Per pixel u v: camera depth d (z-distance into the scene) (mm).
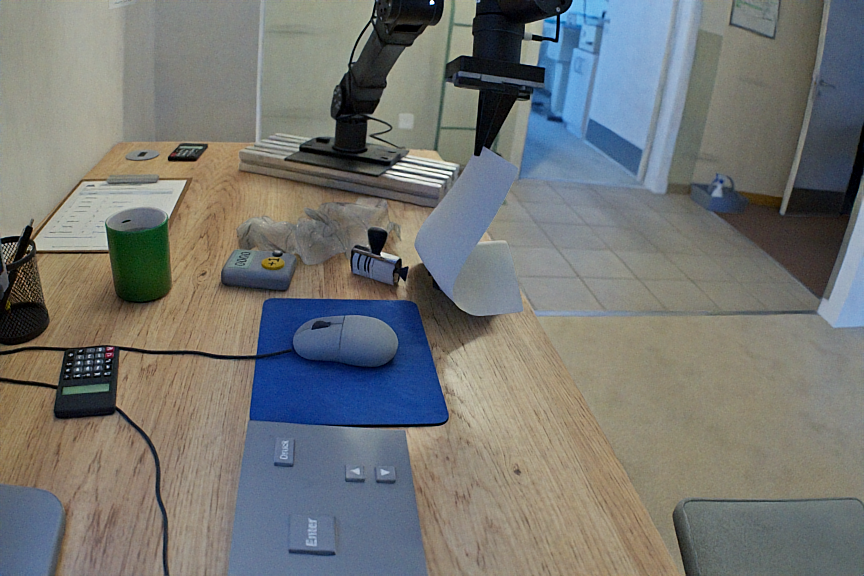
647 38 3875
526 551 441
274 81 3227
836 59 3453
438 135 3300
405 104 3416
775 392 1953
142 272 668
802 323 2465
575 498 496
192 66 1531
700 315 2423
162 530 411
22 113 755
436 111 3465
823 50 3370
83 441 476
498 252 759
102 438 484
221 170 1136
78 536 385
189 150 1204
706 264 2931
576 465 533
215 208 967
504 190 654
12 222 758
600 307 2390
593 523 471
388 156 1125
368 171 1065
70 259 761
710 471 1574
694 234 3307
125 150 1207
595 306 2393
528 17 600
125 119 1306
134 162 1141
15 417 480
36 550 347
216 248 839
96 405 507
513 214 3207
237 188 1057
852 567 701
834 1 3205
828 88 3550
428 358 655
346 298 757
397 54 943
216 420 532
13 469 424
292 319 692
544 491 501
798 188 3890
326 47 3186
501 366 663
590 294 2482
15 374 533
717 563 745
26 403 500
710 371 2045
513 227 3042
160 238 671
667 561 434
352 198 1068
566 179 3914
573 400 620
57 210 893
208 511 437
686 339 2233
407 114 3440
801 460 1620
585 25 4834
